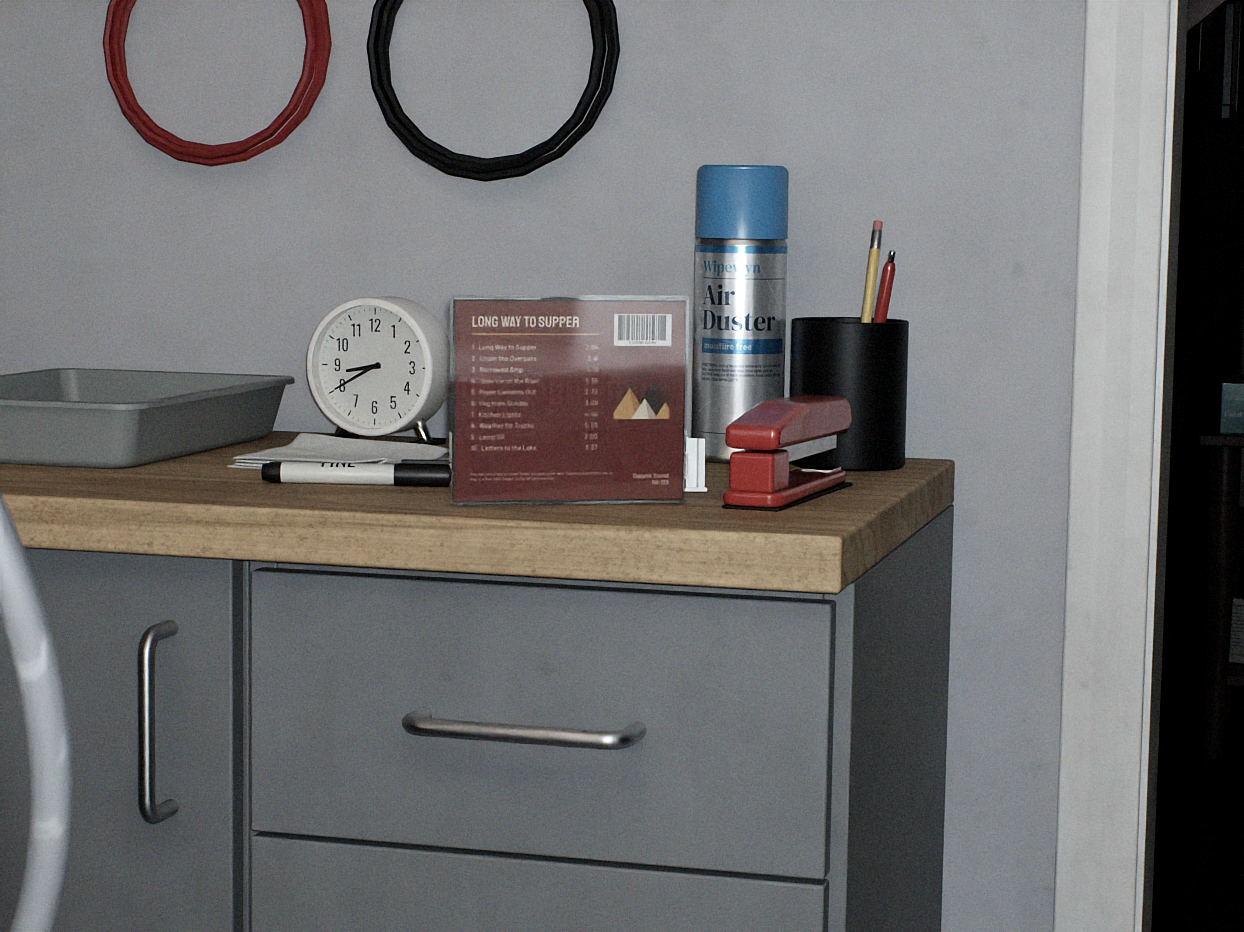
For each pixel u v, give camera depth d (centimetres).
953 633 186.5
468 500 151.5
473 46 191.6
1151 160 178.5
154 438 170.9
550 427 152.1
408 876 152.5
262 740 154.1
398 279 195.0
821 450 162.8
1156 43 177.6
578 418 152.5
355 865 153.4
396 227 194.6
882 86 183.8
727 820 146.9
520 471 152.0
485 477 151.6
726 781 146.7
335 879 153.8
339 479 161.5
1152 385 180.1
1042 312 182.5
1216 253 532.7
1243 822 411.5
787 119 185.9
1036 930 187.2
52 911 37.5
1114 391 180.3
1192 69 414.5
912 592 166.6
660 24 187.6
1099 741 183.1
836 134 185.0
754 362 177.3
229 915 155.9
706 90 187.2
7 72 201.9
